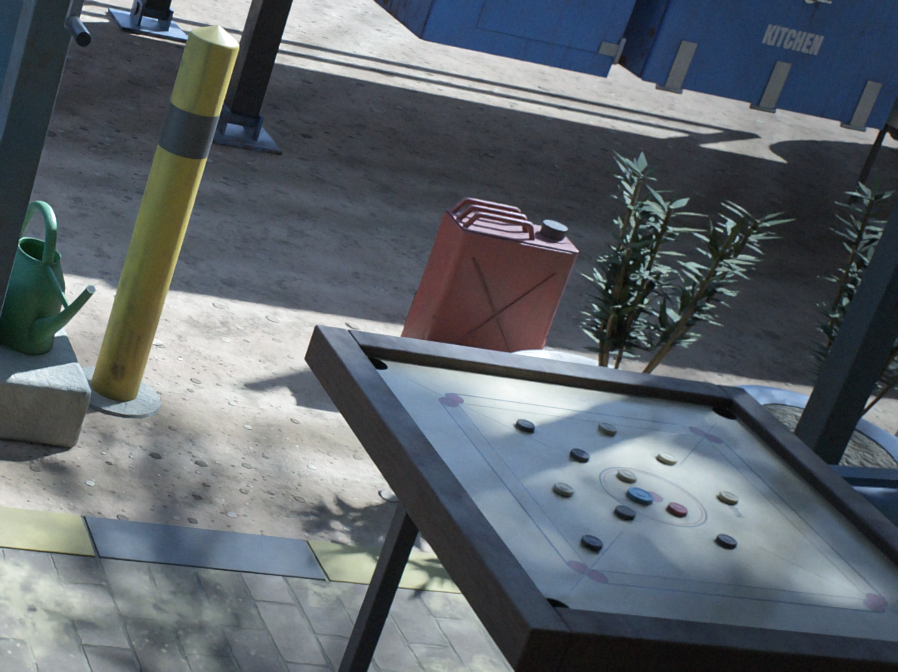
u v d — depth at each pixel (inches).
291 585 143.93
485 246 185.07
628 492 108.88
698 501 110.91
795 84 244.03
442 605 147.31
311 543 150.86
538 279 187.62
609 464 112.55
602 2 232.22
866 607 103.39
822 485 117.02
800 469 119.22
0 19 139.70
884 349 149.54
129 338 163.00
